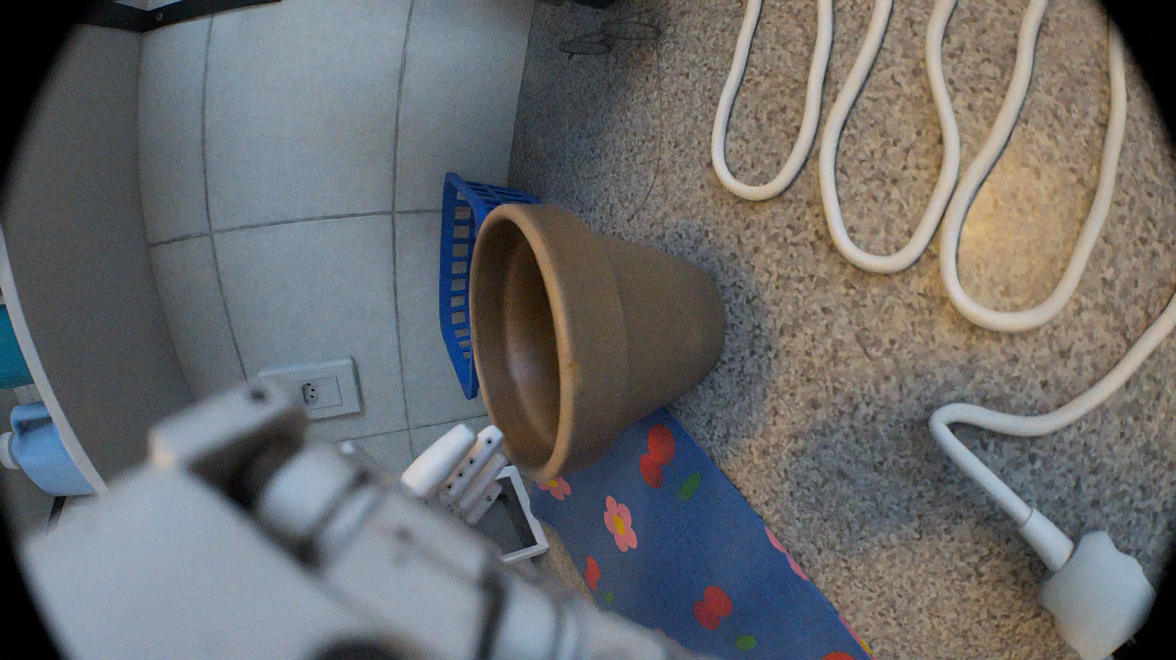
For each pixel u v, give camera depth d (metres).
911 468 0.117
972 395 0.096
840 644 0.136
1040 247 0.069
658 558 0.257
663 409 0.238
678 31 0.179
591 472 0.324
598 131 0.260
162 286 0.266
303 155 0.298
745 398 0.187
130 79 0.136
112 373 0.174
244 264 0.315
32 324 0.074
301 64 0.249
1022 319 0.076
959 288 0.094
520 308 0.215
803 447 0.160
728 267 0.185
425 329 0.469
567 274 0.123
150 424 0.228
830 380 0.146
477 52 0.325
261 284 0.336
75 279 0.122
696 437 0.219
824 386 0.149
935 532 0.106
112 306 0.177
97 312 0.154
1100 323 0.053
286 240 0.330
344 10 0.239
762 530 0.179
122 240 0.187
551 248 0.125
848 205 0.128
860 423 0.135
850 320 0.136
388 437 0.523
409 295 0.436
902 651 0.110
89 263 0.139
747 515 0.187
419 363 0.489
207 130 0.228
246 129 0.252
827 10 0.105
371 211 0.364
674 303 0.160
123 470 0.168
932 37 0.076
